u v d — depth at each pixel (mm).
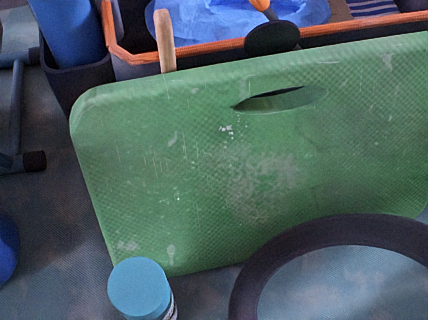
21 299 559
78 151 431
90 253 585
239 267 582
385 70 445
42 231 596
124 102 410
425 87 467
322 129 472
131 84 416
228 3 563
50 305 557
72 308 557
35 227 598
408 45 437
